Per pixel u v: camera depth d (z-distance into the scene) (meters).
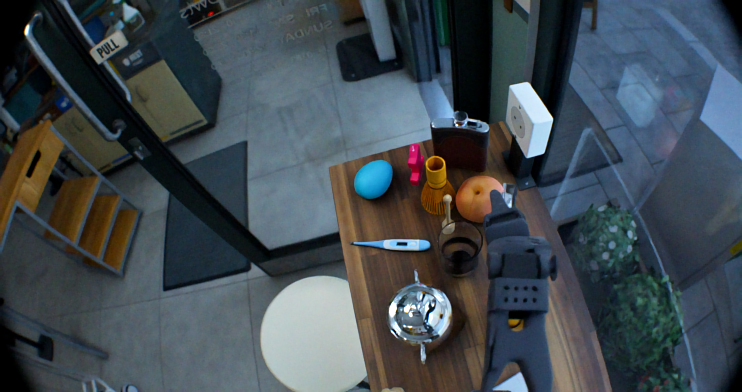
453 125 0.575
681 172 0.898
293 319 0.878
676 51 1.990
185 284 1.731
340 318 0.861
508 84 0.757
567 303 0.506
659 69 1.915
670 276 1.192
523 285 0.285
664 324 0.731
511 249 0.332
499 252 0.333
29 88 2.806
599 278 1.058
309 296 0.902
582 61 2.043
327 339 0.839
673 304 0.725
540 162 0.842
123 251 1.861
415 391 0.487
